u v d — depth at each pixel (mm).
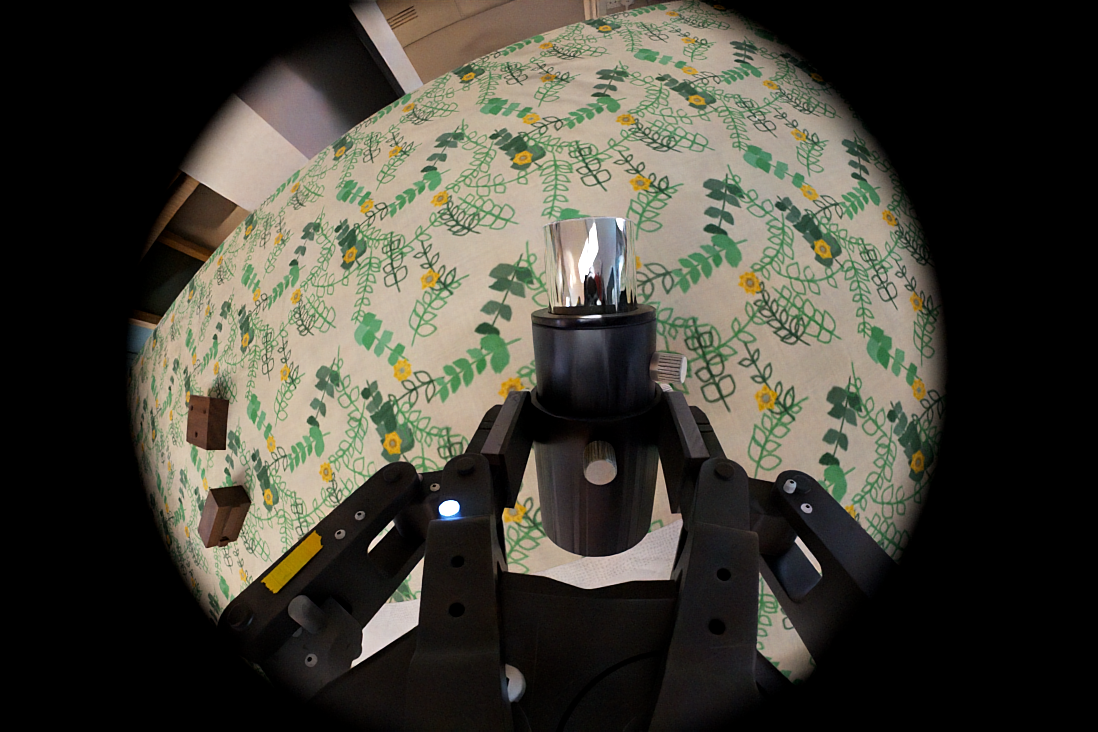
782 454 170
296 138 332
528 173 239
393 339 237
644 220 213
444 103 280
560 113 245
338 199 285
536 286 220
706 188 207
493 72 276
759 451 174
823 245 182
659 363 98
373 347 240
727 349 188
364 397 235
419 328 234
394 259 251
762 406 178
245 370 277
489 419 105
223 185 311
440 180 257
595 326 92
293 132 326
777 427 173
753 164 202
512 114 256
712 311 194
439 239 244
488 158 250
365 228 266
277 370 264
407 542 76
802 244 186
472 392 217
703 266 199
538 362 109
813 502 51
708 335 192
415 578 204
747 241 195
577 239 91
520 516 198
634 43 249
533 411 114
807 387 172
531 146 244
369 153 289
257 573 237
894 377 156
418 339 232
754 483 66
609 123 233
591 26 267
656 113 227
